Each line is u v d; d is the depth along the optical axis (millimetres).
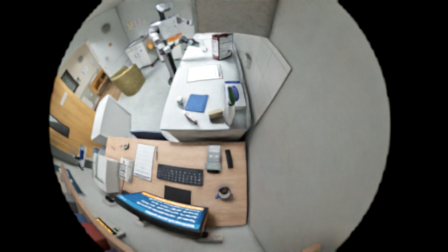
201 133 743
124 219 304
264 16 226
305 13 87
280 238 175
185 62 971
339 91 96
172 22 783
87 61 967
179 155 754
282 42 242
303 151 213
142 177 651
